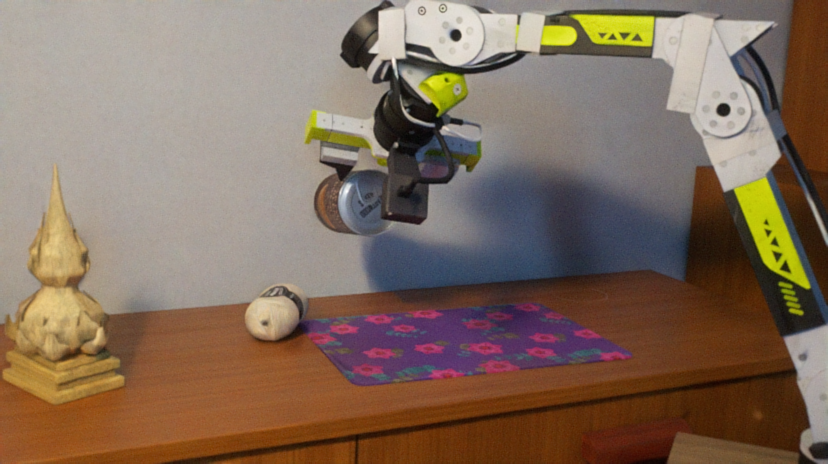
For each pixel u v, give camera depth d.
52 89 1.191
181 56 1.247
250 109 1.299
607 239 1.588
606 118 1.540
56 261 0.948
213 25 1.256
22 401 0.950
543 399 1.035
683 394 1.128
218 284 1.328
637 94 1.556
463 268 1.485
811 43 1.605
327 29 1.321
